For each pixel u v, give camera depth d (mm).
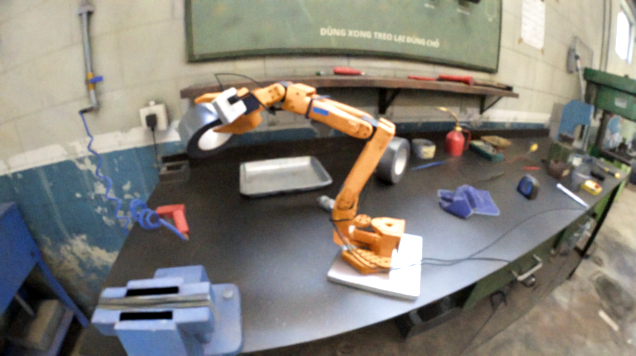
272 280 406
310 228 541
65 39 505
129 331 175
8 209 522
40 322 610
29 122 552
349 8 749
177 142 800
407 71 923
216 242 489
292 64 802
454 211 569
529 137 1311
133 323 183
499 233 494
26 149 581
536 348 843
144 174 806
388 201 639
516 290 1031
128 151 752
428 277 402
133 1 549
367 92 919
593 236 1044
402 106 985
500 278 483
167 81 704
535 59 1087
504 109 1165
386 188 703
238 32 695
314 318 338
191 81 730
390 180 704
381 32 815
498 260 418
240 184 671
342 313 346
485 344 958
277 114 864
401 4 781
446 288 375
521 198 631
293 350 869
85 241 822
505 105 1155
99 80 577
